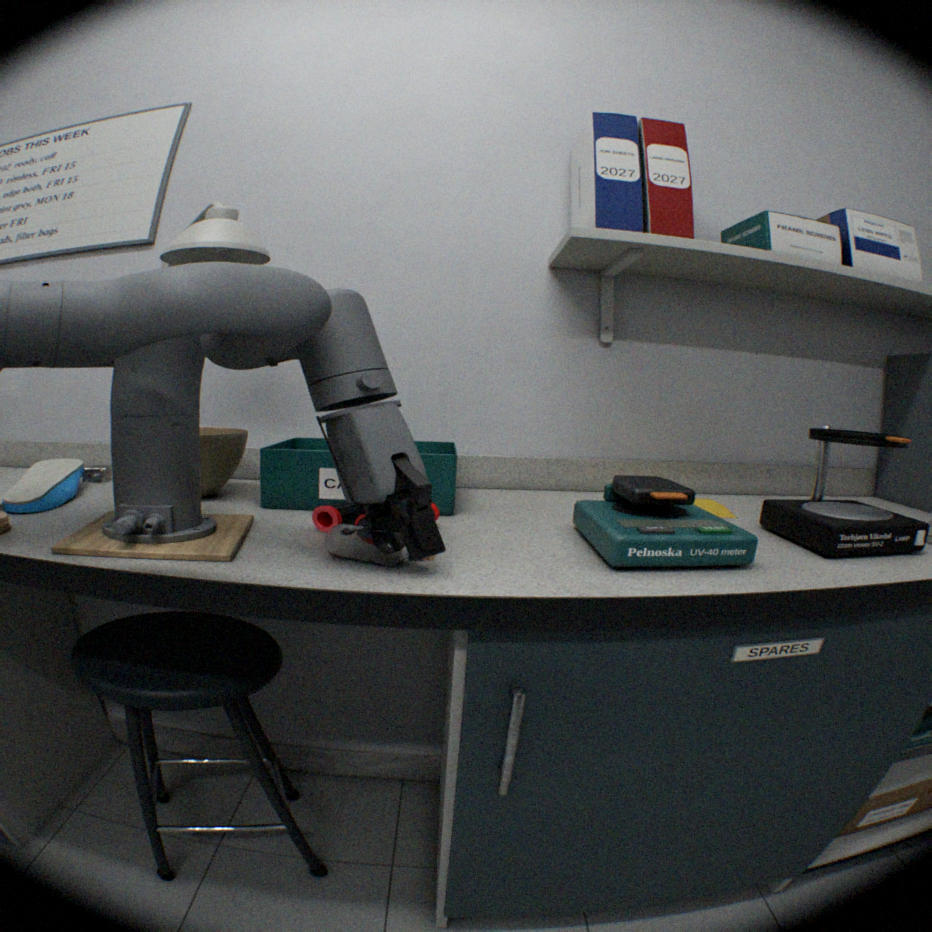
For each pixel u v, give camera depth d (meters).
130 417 0.530
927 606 0.506
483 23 0.884
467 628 0.475
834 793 0.555
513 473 1.025
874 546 0.570
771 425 1.033
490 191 0.961
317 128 0.933
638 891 0.585
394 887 0.743
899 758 0.662
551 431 1.033
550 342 1.008
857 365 1.013
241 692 0.685
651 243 0.769
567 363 1.014
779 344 1.008
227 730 1.140
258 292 0.408
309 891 0.704
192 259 0.729
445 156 0.948
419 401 1.024
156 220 0.950
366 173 0.953
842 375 1.017
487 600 0.471
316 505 0.781
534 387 1.021
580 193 0.857
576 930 0.607
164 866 0.662
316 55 0.897
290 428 1.030
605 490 0.723
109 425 1.026
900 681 0.522
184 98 0.909
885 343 1.005
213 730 1.141
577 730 0.520
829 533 0.572
